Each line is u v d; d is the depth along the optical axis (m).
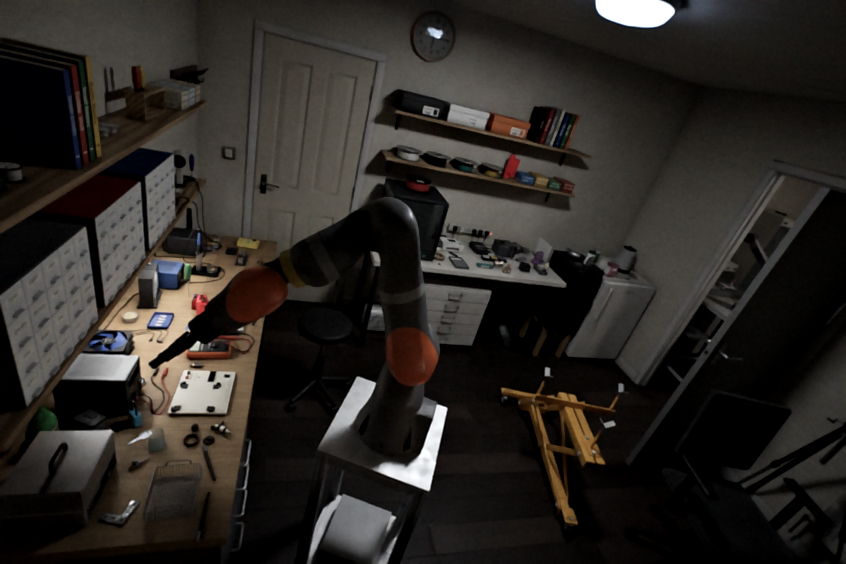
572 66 3.052
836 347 2.395
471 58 2.881
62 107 0.917
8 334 0.788
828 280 2.241
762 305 2.212
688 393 2.481
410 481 1.289
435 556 1.967
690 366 4.226
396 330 1.173
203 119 2.725
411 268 1.093
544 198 3.566
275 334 3.115
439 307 3.228
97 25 1.337
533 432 2.853
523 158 3.339
